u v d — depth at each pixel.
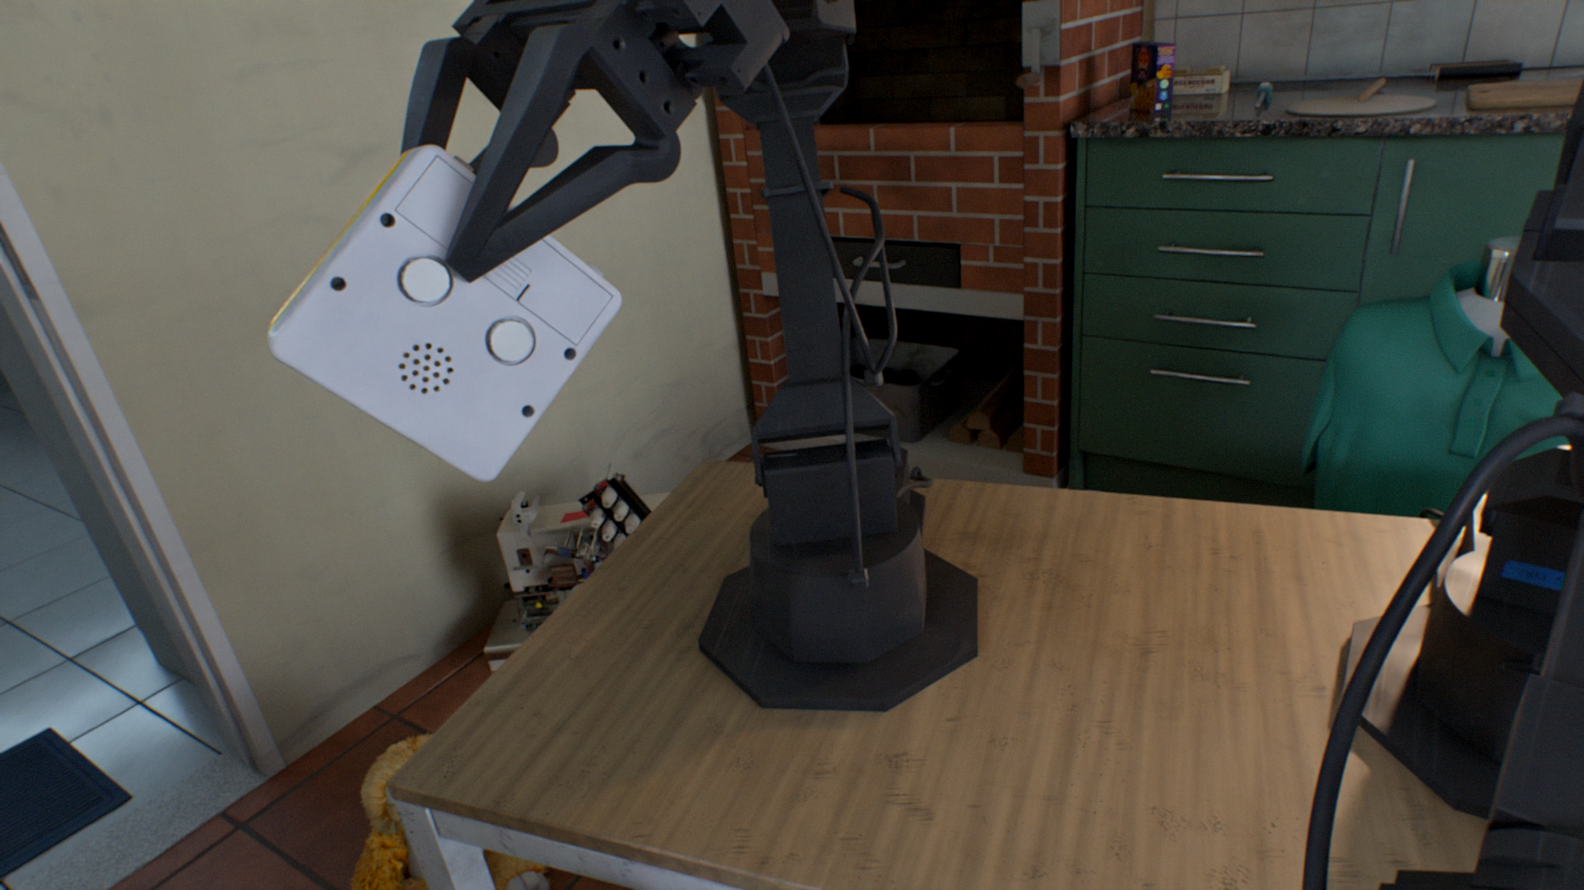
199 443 1.517
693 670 0.678
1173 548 0.759
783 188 0.676
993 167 2.049
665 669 0.682
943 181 2.126
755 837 0.537
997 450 2.468
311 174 1.595
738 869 0.518
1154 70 1.874
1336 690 0.597
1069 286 2.155
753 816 0.551
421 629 1.937
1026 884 0.492
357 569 1.791
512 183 0.277
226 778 1.719
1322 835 0.228
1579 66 1.910
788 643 0.660
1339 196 1.734
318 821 1.607
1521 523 0.512
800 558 0.647
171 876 1.533
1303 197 1.767
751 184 2.414
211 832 1.608
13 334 1.658
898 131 2.134
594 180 0.289
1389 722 0.557
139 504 1.463
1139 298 2.017
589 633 0.730
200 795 1.686
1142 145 1.883
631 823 0.554
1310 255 1.802
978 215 2.115
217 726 1.757
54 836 1.632
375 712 1.854
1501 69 1.893
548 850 0.576
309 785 1.688
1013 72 2.464
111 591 2.379
